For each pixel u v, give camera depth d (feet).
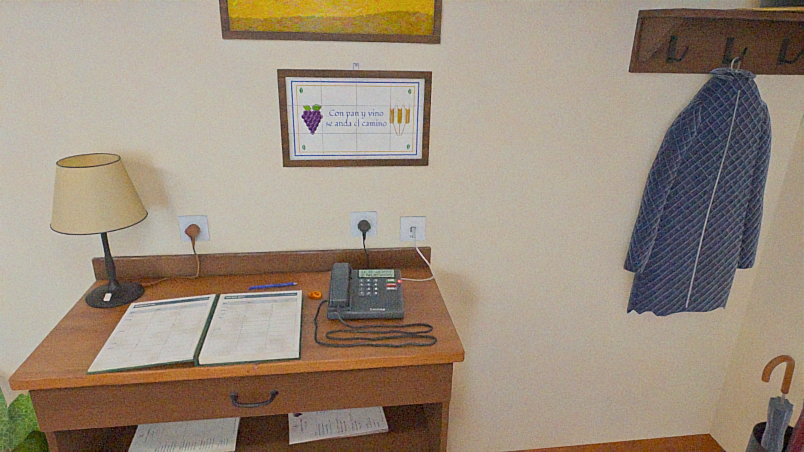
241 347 4.124
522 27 5.057
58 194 4.364
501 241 5.863
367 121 5.149
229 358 4.034
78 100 4.744
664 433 7.303
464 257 5.870
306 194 5.355
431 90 5.100
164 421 4.199
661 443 7.324
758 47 5.387
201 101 4.893
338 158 5.242
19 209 5.015
